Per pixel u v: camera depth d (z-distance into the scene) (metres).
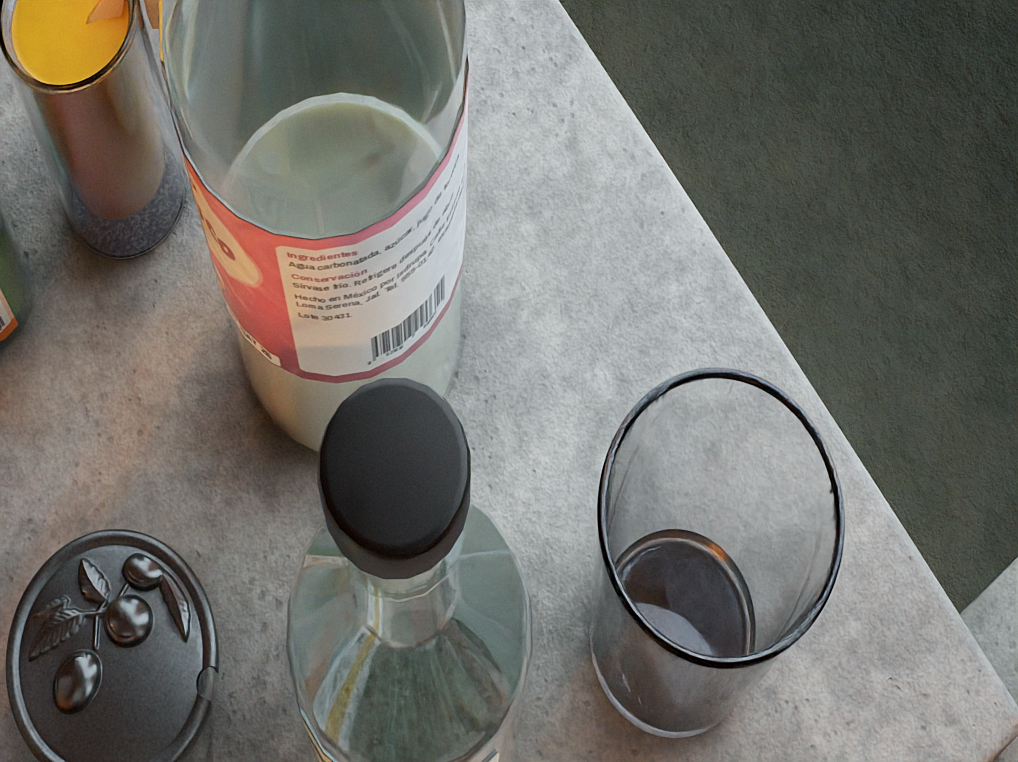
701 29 1.836
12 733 0.702
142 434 0.741
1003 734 0.717
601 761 0.708
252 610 0.721
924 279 1.764
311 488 0.737
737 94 1.816
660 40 1.831
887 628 0.728
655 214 0.778
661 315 0.764
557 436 0.747
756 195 1.784
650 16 1.839
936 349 1.743
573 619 0.725
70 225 0.767
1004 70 1.836
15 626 0.669
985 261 1.772
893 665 0.723
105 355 0.750
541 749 0.709
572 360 0.757
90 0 0.659
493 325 0.760
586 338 0.760
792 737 0.714
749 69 1.825
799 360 1.734
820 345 1.740
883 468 1.705
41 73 0.649
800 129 1.807
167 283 0.761
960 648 0.726
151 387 0.747
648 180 0.782
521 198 0.778
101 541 0.680
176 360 0.751
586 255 0.771
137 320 0.755
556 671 0.718
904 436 1.715
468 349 0.757
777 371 0.759
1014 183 1.799
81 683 0.655
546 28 0.803
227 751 0.704
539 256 0.770
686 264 0.772
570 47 0.800
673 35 1.833
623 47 1.827
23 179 0.772
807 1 1.851
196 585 0.676
